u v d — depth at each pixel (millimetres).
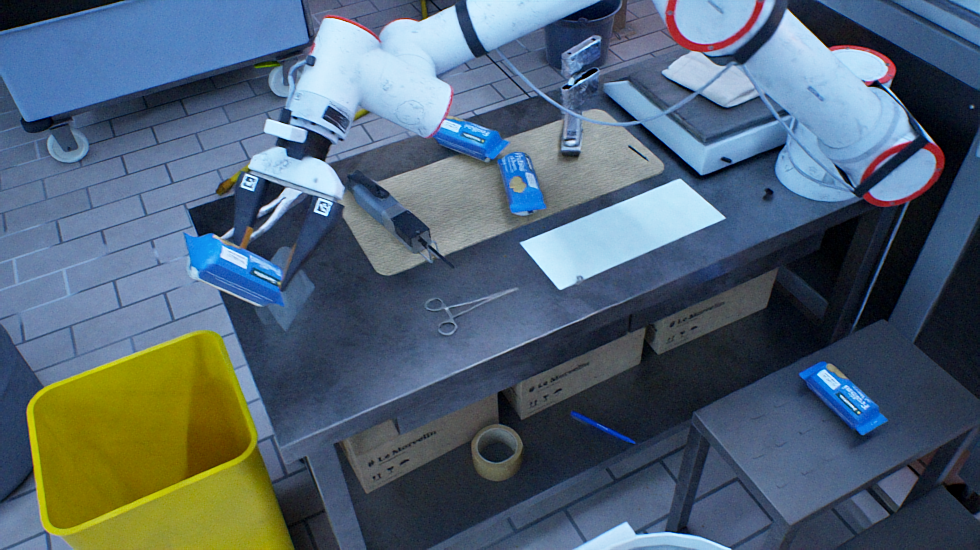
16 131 2916
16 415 1806
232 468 1278
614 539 936
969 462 1665
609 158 1444
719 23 948
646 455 1877
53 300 2306
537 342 1167
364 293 1236
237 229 1028
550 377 1621
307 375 1128
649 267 1252
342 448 1627
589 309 1195
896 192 1171
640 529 1749
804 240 1467
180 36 2639
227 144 2810
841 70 1057
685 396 1698
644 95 1469
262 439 1948
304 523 1788
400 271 1265
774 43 993
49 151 2705
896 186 1163
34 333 2219
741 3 932
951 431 1337
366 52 1019
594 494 1812
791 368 1441
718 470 1842
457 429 1590
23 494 1866
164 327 2217
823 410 1376
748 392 1408
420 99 1054
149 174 2706
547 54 3090
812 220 1315
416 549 1481
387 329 1183
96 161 2769
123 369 1431
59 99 2579
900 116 1113
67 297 2312
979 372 1576
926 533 1465
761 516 1759
